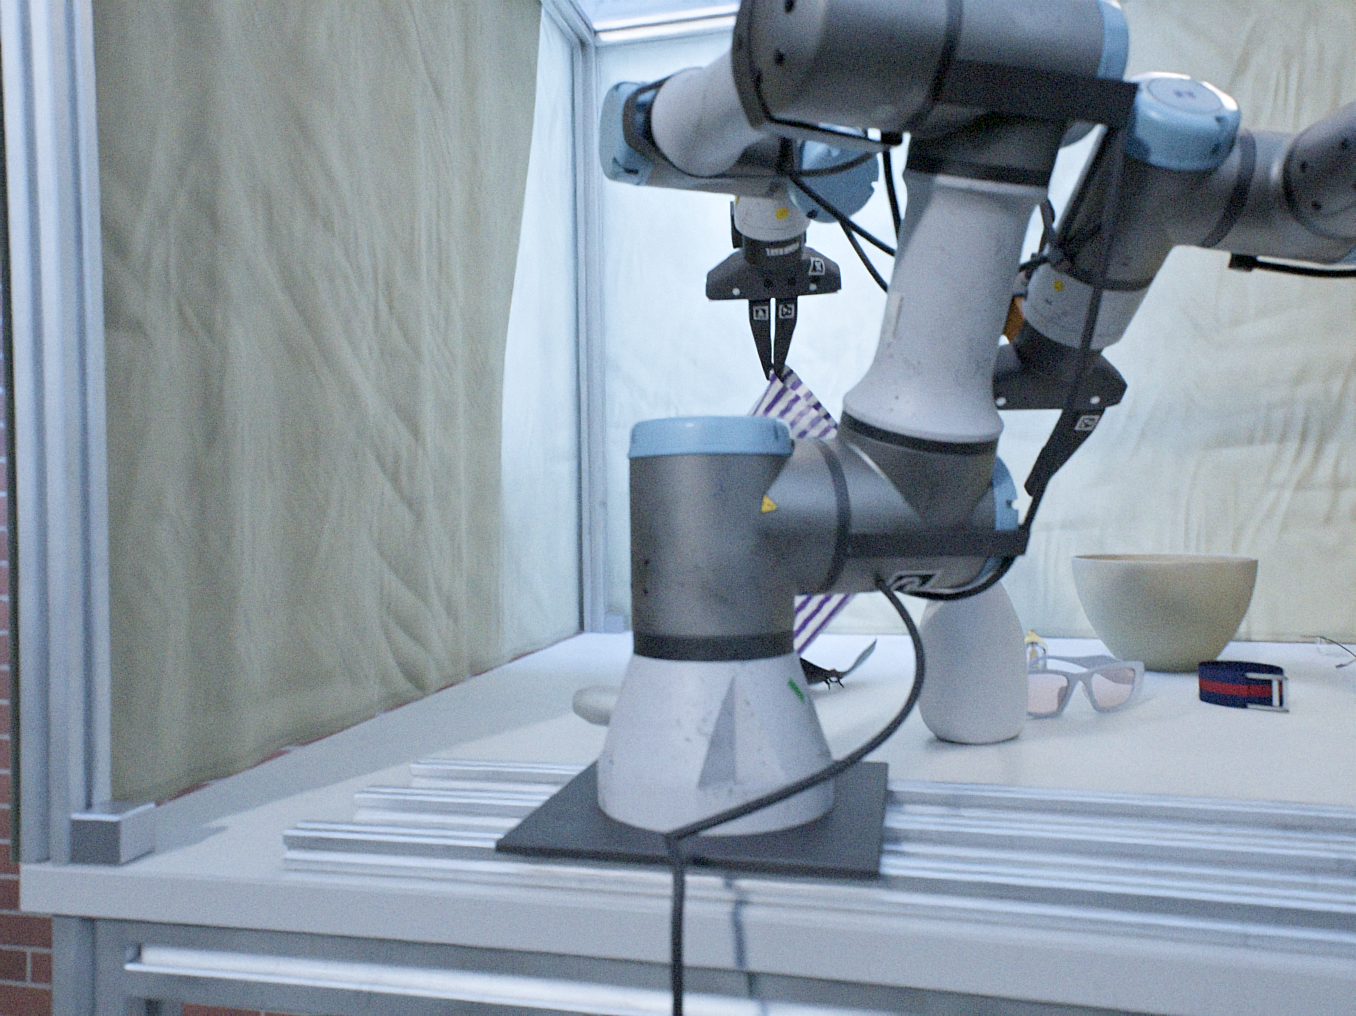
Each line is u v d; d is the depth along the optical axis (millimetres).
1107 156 531
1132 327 1319
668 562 510
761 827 488
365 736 823
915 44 443
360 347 888
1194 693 955
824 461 535
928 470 533
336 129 858
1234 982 411
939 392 528
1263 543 1291
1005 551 561
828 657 1196
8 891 1973
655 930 466
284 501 793
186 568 683
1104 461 1328
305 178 817
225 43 725
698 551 504
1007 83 462
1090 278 568
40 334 549
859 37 434
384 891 497
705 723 495
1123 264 556
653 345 1466
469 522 1119
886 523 535
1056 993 426
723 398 1443
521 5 1282
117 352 626
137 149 643
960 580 577
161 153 665
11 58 543
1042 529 1348
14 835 548
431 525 1012
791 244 817
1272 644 1263
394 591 950
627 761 508
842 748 756
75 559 545
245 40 756
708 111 556
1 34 552
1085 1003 423
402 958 506
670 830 447
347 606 861
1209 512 1301
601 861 484
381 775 703
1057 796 563
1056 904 440
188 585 685
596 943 472
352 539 869
